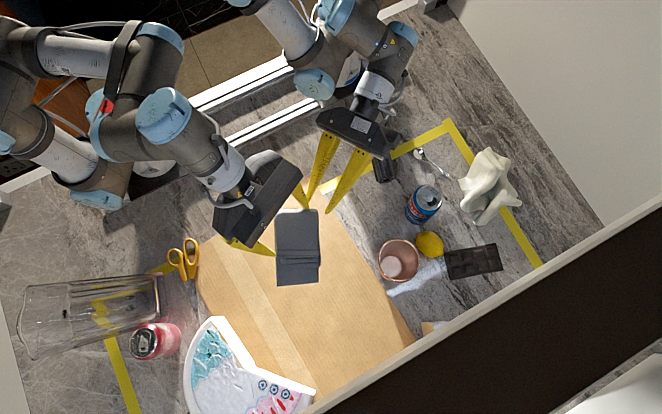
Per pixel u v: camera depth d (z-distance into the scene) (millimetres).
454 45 1063
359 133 679
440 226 924
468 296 880
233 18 2183
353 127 684
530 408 119
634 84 710
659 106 686
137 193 902
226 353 741
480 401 120
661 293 129
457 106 1011
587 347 124
